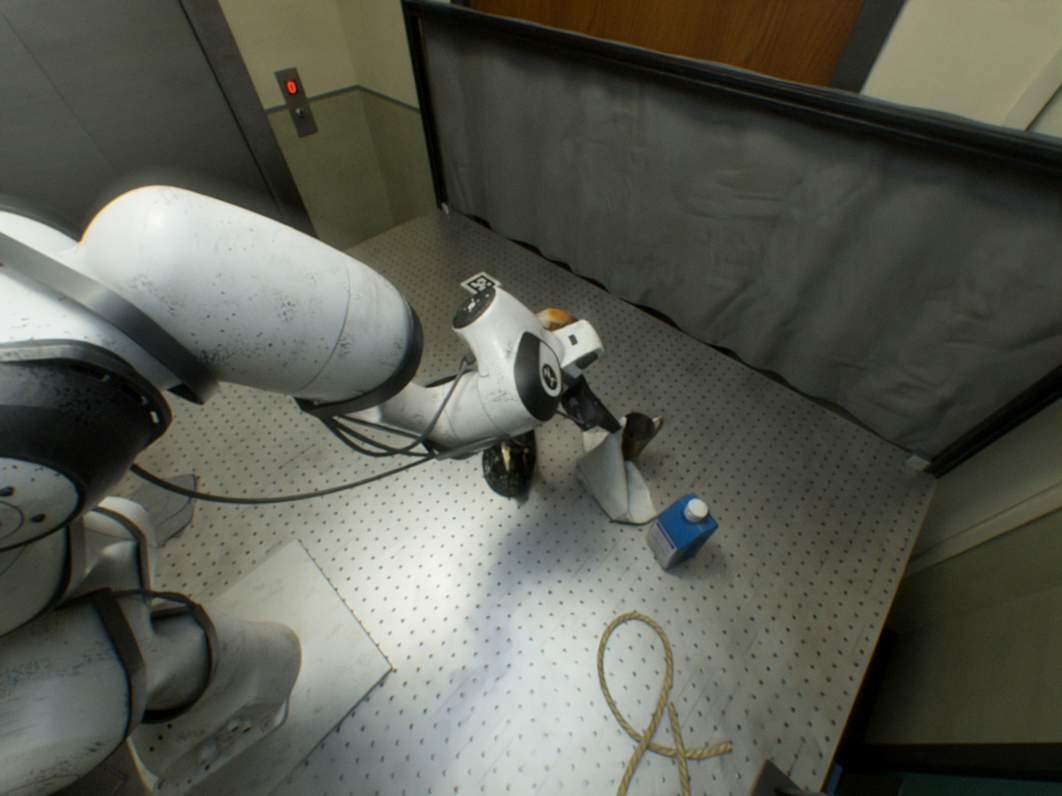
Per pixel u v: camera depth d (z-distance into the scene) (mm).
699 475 892
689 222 1000
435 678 668
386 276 1318
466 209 1541
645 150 954
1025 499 913
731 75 736
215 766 586
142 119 1316
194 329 227
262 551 790
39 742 319
